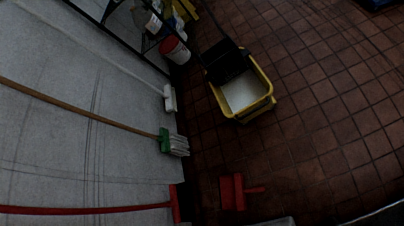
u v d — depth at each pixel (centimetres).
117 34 114.1
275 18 143.7
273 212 96.5
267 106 104.2
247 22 159.4
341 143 88.8
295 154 101.9
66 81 66.9
